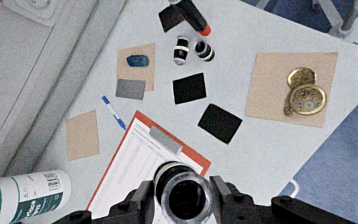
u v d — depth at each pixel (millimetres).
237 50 434
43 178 563
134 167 514
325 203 1084
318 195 1099
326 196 1085
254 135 401
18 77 473
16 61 454
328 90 356
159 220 468
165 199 117
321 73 363
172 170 137
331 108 353
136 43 561
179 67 492
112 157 551
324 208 1084
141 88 530
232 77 432
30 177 547
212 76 452
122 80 562
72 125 637
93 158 586
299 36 386
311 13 1203
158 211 471
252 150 400
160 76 514
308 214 83
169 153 475
